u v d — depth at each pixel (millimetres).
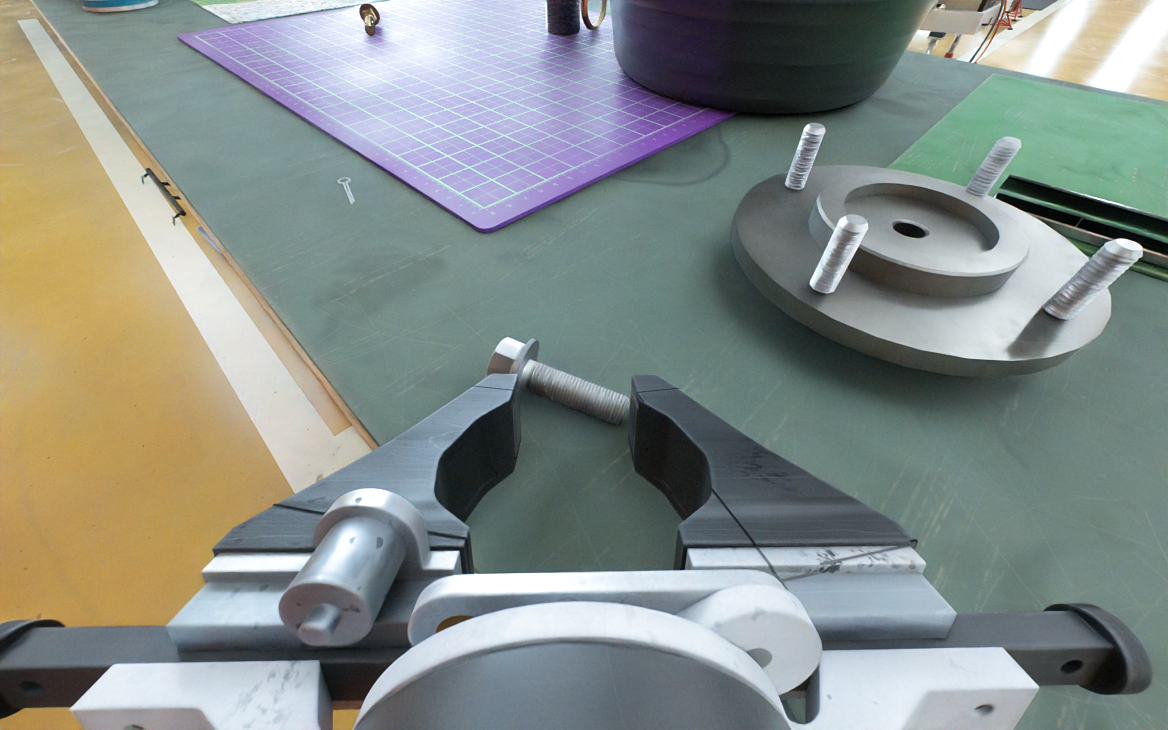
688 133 340
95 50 485
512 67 446
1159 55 3417
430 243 245
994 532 141
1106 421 169
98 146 2186
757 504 87
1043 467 156
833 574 74
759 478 95
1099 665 71
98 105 2548
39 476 1021
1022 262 168
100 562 897
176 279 1500
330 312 207
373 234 250
